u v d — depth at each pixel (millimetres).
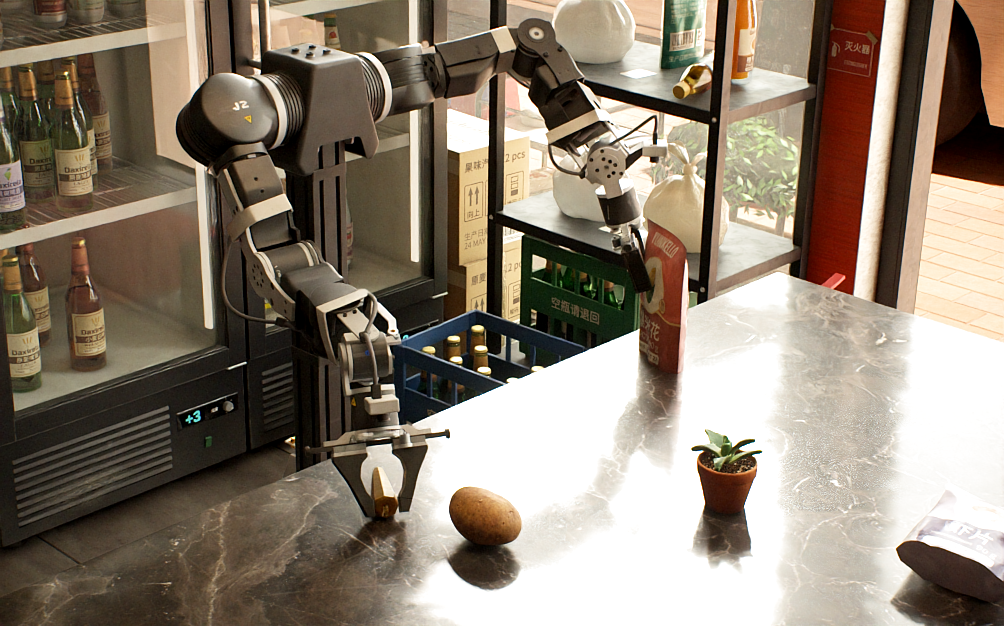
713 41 6470
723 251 3743
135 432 3600
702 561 2006
